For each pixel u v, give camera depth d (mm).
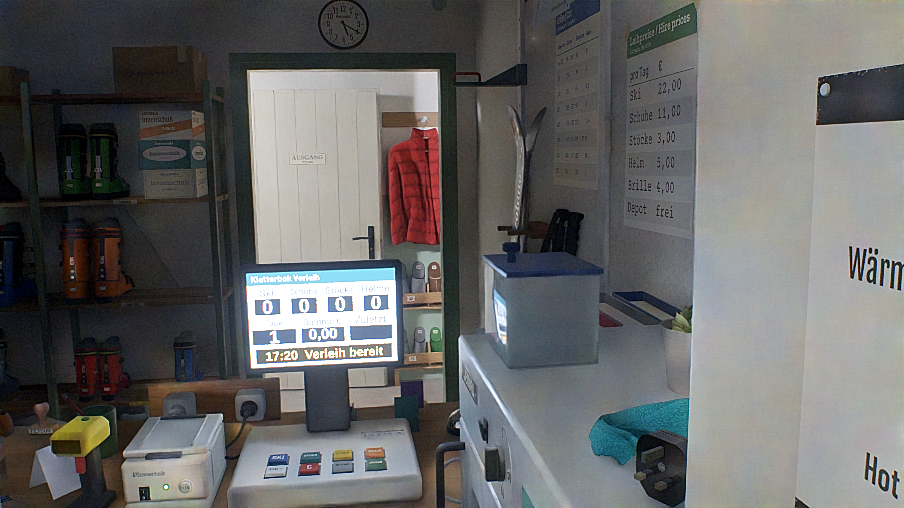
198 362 3546
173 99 3162
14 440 1587
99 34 3281
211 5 3337
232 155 3441
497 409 866
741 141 361
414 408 1617
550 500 638
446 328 3706
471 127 3593
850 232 281
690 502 430
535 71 2450
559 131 2189
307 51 3429
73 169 3045
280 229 4719
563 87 2136
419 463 1459
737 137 365
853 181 278
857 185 276
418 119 4835
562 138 2160
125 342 3481
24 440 1587
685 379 848
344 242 4763
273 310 1423
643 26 1549
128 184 3281
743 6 353
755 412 356
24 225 3341
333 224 4742
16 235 3097
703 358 409
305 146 4660
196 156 3185
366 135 4682
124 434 1624
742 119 359
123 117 3345
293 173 4677
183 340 3247
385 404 4583
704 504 412
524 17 2510
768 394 344
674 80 1411
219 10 3346
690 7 1333
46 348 3077
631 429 696
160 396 1658
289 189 4689
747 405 364
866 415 274
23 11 3218
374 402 4623
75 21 3257
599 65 1827
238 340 3561
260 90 4612
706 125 396
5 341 3191
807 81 306
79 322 3436
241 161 3448
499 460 821
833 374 294
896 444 259
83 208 3371
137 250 3433
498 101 3062
